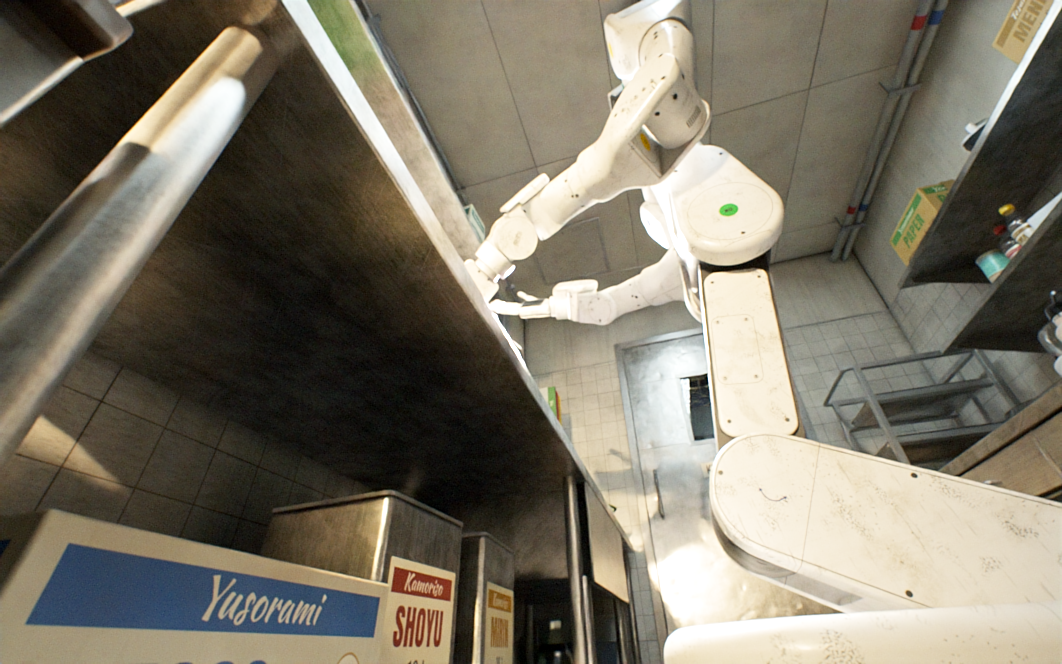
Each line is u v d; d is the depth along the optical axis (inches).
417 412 33.93
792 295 110.32
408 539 26.21
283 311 23.69
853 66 77.63
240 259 20.57
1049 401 38.81
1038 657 9.47
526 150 88.05
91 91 14.42
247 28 12.95
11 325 6.80
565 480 47.25
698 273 29.40
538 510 50.87
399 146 51.63
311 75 14.29
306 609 15.62
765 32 72.77
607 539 56.60
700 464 94.22
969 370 79.80
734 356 23.92
